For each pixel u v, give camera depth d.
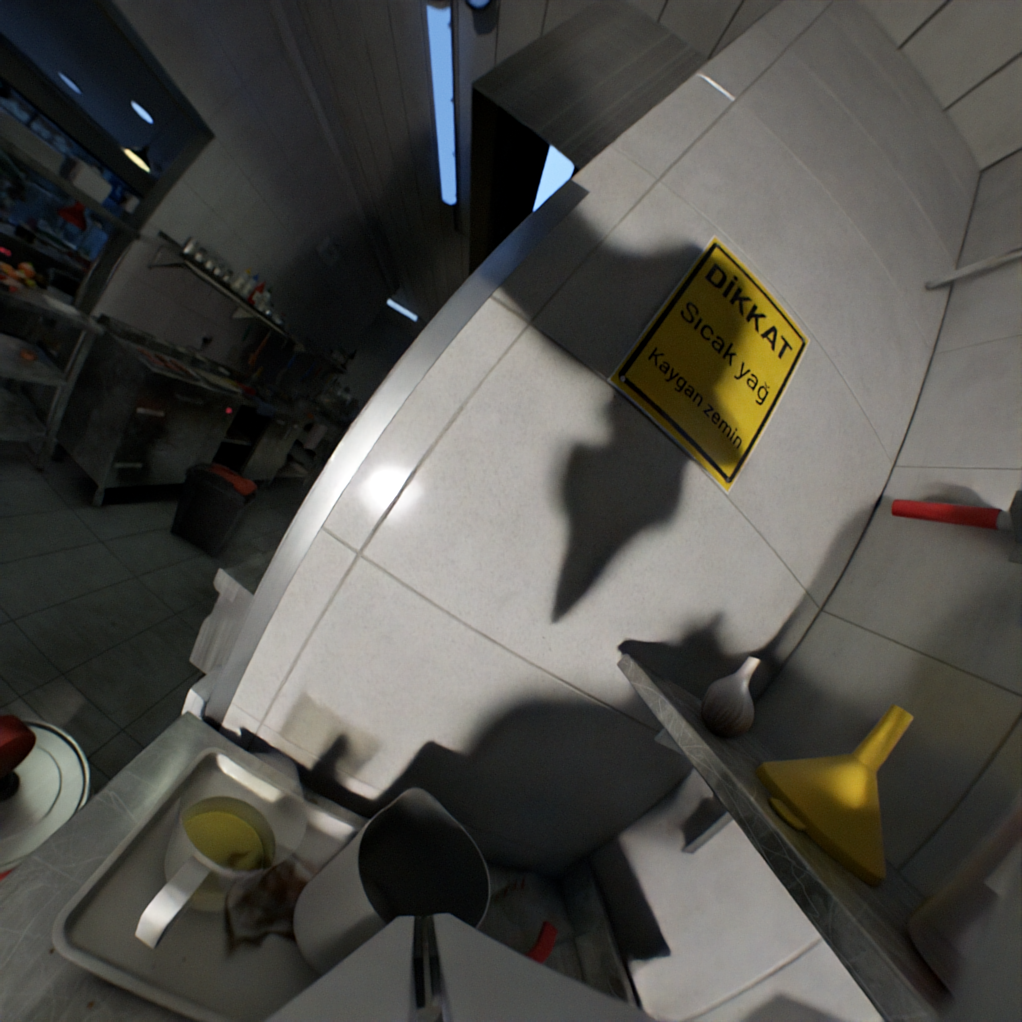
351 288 3.027
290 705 0.364
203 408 1.671
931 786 0.164
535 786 0.409
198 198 1.113
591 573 0.361
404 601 0.352
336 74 1.012
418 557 0.346
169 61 0.542
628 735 0.405
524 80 0.344
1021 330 0.210
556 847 0.440
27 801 0.257
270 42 0.726
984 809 0.119
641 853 0.389
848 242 0.311
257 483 3.118
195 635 1.237
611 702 0.392
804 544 0.381
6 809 0.226
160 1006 0.092
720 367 0.330
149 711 0.813
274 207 1.567
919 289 0.329
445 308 0.306
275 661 0.354
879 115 0.262
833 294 0.325
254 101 0.916
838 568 0.394
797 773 0.166
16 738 0.244
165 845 0.191
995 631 0.175
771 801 0.143
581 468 0.343
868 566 0.359
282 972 0.158
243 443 2.365
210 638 0.591
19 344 0.855
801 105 0.263
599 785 0.418
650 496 0.353
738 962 0.188
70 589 0.865
